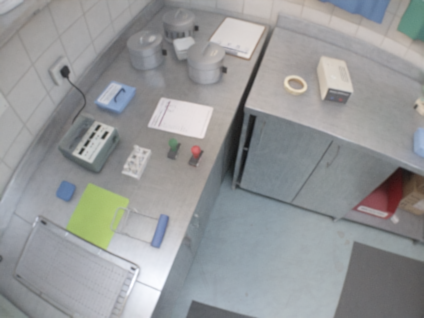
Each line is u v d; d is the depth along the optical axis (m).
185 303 1.556
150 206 0.907
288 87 1.146
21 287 0.737
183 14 1.228
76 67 1.030
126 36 1.262
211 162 0.989
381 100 1.172
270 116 1.112
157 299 0.767
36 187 0.921
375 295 1.548
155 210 0.901
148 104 1.108
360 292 1.566
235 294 1.590
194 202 0.918
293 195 1.656
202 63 1.060
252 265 1.679
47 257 0.766
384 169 1.147
